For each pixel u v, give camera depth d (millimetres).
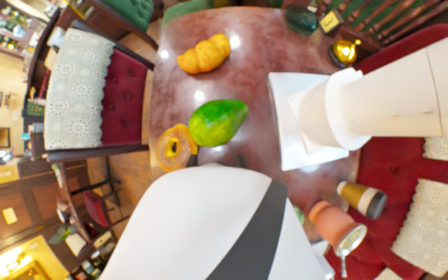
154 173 222
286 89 171
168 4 806
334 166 180
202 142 137
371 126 57
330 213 137
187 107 204
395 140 154
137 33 326
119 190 973
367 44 161
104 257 784
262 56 183
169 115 209
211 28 188
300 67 176
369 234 184
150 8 328
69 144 131
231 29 184
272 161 195
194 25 191
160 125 213
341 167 178
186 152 182
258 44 182
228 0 637
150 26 850
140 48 878
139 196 979
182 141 184
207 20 187
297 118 167
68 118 125
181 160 181
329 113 98
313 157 173
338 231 102
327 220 132
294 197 194
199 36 192
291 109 170
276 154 193
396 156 148
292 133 175
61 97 101
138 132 367
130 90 307
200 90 200
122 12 201
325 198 186
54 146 96
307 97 139
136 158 946
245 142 198
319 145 155
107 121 239
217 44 148
